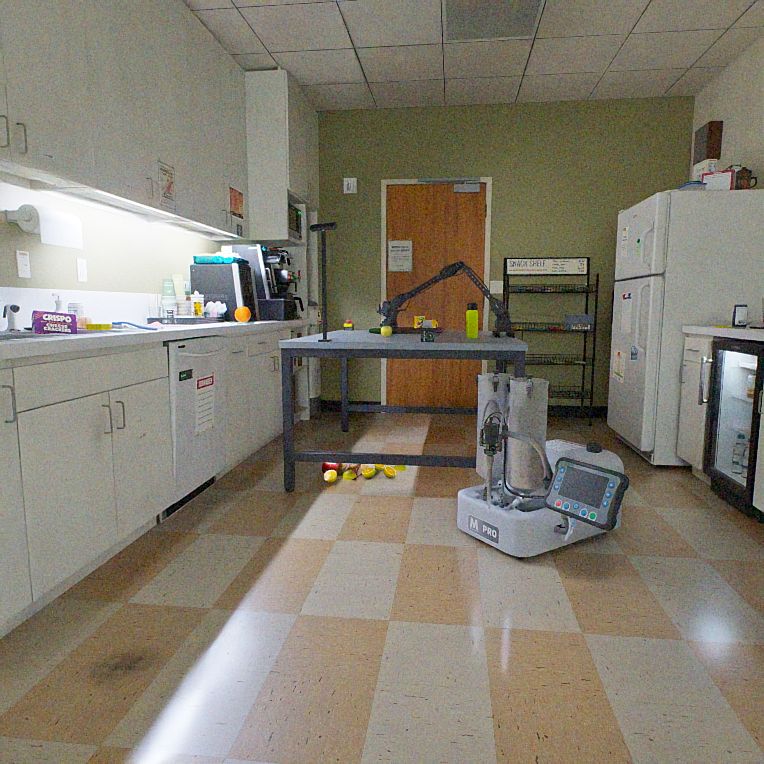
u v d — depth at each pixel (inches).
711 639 68.70
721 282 133.25
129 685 60.19
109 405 83.42
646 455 144.58
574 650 66.46
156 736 53.06
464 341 120.05
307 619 72.96
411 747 51.78
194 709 56.62
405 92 186.10
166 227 146.98
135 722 54.84
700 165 149.07
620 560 90.12
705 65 165.03
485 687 59.97
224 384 123.29
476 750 51.44
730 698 58.34
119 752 51.14
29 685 60.17
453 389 211.59
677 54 157.80
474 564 88.64
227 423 127.37
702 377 119.99
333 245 209.85
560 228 199.63
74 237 103.51
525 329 191.44
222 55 151.26
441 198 203.08
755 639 68.72
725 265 132.66
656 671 62.65
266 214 172.21
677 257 133.67
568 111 194.32
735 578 84.19
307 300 196.93
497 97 190.40
